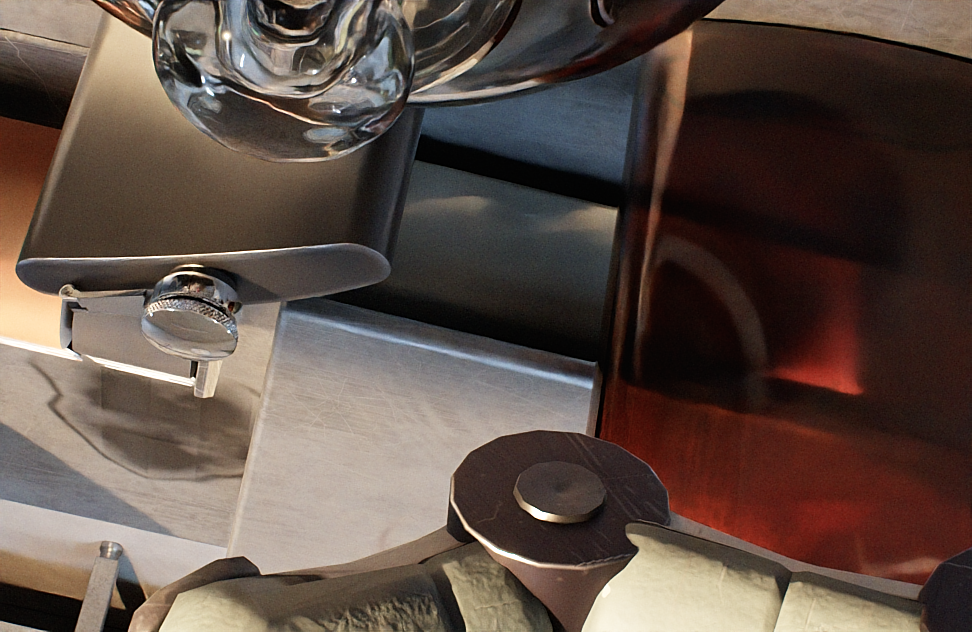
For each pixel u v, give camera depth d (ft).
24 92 1.780
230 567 0.394
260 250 1.379
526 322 1.670
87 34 1.706
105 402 2.297
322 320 1.616
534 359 1.626
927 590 0.379
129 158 1.475
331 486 1.872
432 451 1.774
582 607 0.390
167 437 2.348
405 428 1.745
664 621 0.383
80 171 1.481
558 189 1.782
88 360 2.220
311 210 1.382
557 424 1.691
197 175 1.444
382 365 1.656
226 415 2.271
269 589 0.376
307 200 1.389
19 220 1.657
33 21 1.704
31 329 1.704
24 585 10.695
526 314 1.668
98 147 1.491
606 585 0.389
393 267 1.665
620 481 0.408
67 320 1.736
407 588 0.380
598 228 1.722
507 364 1.624
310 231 1.371
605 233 1.721
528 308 1.668
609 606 0.387
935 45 1.527
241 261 1.392
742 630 0.379
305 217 1.381
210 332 1.385
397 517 1.905
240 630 0.367
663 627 0.383
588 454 0.416
